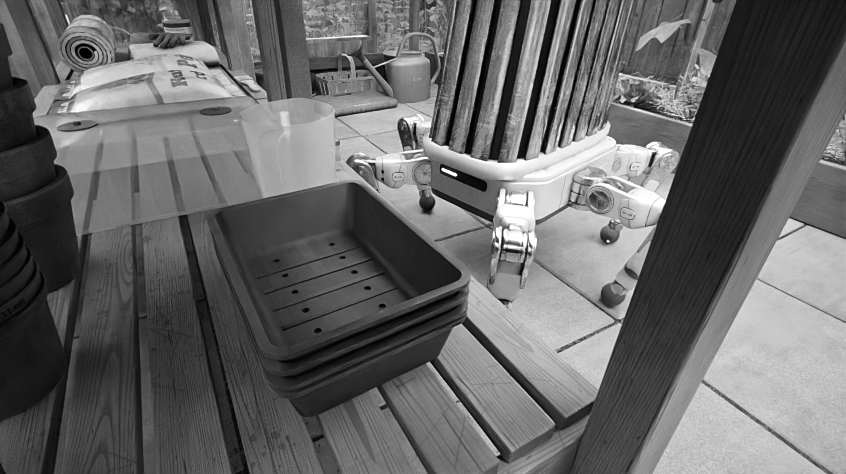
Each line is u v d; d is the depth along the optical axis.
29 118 0.416
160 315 0.444
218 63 1.563
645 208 0.747
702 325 0.238
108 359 0.392
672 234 0.239
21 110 0.397
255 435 0.331
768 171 0.193
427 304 0.337
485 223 1.179
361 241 0.491
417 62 2.164
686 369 0.259
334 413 0.348
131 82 1.052
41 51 1.244
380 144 1.704
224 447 0.323
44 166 0.423
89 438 0.326
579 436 0.354
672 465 0.602
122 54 1.759
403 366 0.366
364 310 0.393
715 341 0.262
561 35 0.675
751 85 0.190
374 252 0.470
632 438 0.303
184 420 0.341
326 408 0.341
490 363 0.395
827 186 1.144
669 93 1.839
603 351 0.783
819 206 1.170
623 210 0.769
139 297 0.891
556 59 0.691
